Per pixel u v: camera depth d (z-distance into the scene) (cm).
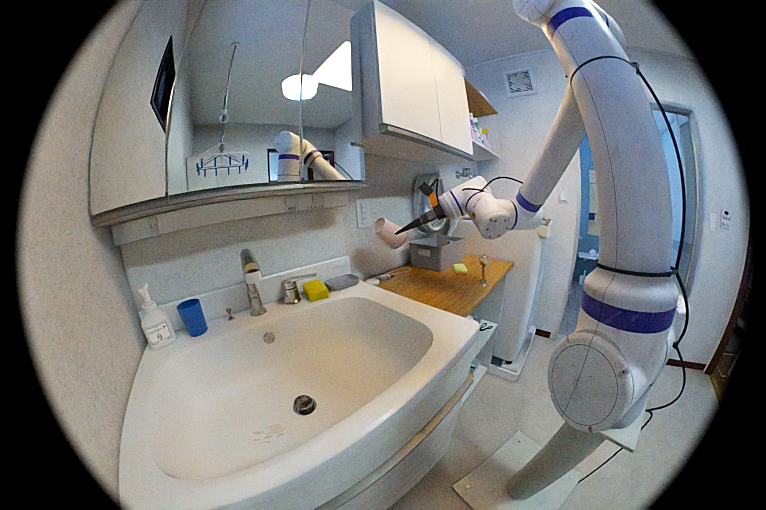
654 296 9.6
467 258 108.0
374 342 58.4
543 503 25.5
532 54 88.0
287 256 63.7
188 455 14.3
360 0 56.8
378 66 48.7
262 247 57.5
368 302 60.9
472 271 87.8
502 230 54.1
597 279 18.0
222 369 38.1
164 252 36.6
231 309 50.4
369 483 22.8
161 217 32.4
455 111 80.8
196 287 44.1
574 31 9.4
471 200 59.0
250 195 44.5
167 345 31.3
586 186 190.6
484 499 38.6
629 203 12.5
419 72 61.0
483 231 54.0
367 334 61.0
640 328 10.6
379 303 57.9
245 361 42.9
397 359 51.1
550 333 132.3
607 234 16.6
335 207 73.7
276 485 11.6
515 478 39.6
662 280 9.5
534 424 68.6
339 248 77.4
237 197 43.2
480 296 63.9
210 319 45.8
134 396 14.0
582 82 13.3
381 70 49.4
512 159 133.0
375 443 23.8
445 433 49.7
